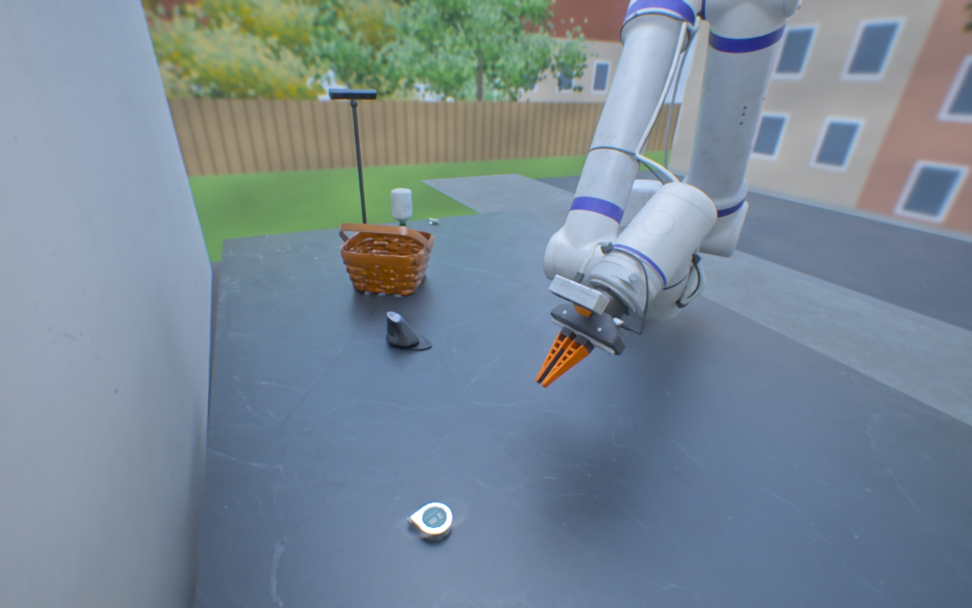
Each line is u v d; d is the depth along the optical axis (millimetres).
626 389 920
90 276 952
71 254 879
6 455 556
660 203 654
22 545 550
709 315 1227
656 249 629
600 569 578
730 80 889
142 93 2029
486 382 927
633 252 633
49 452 653
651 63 809
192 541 1301
